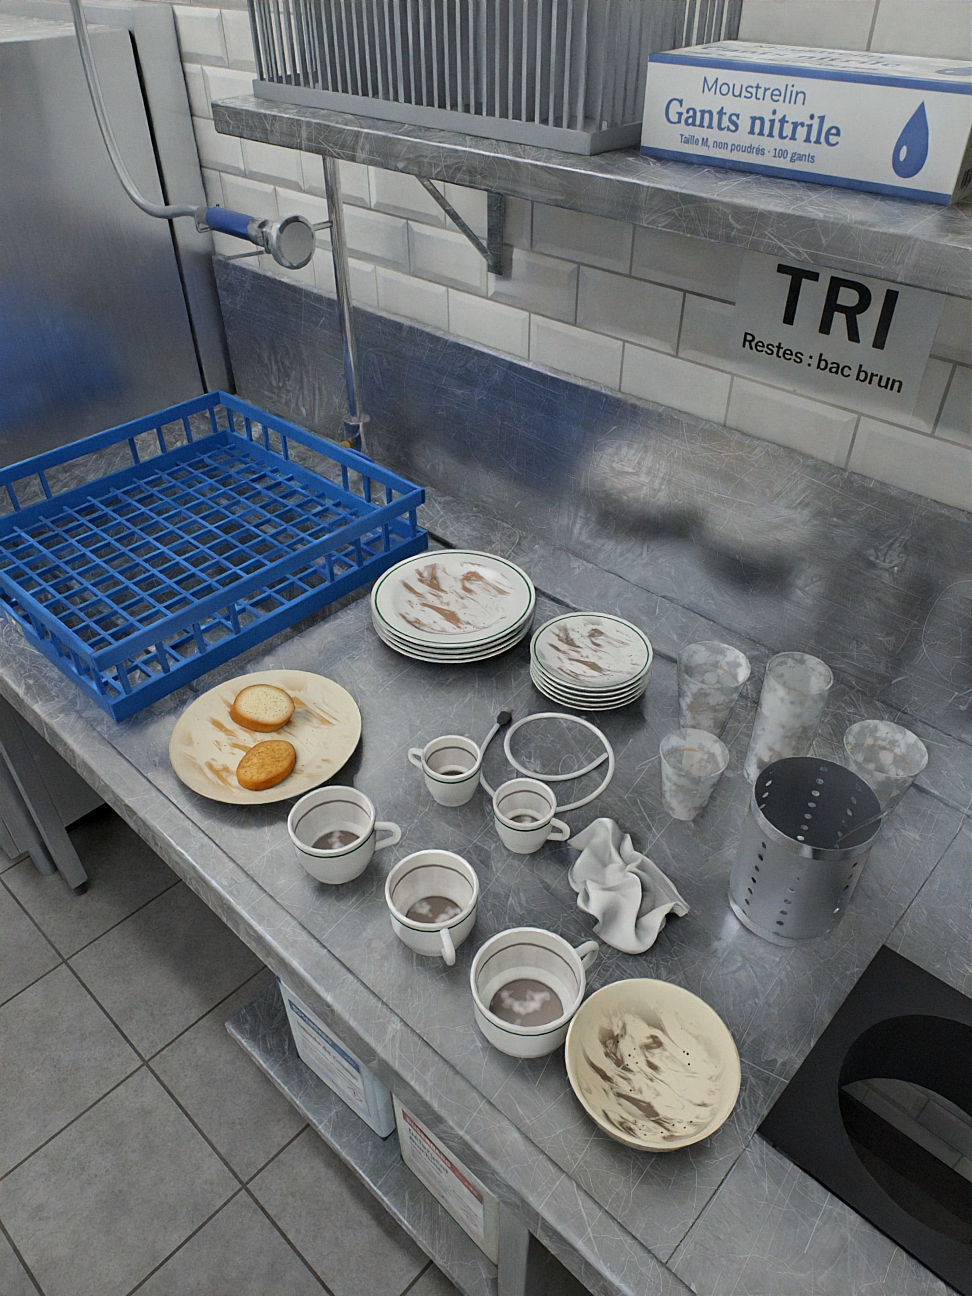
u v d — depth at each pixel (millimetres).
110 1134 1540
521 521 1344
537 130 711
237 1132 1542
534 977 784
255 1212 1446
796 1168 676
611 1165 679
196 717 1034
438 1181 1124
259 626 1147
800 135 611
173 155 1468
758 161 638
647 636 1155
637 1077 718
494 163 709
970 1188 1377
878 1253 632
